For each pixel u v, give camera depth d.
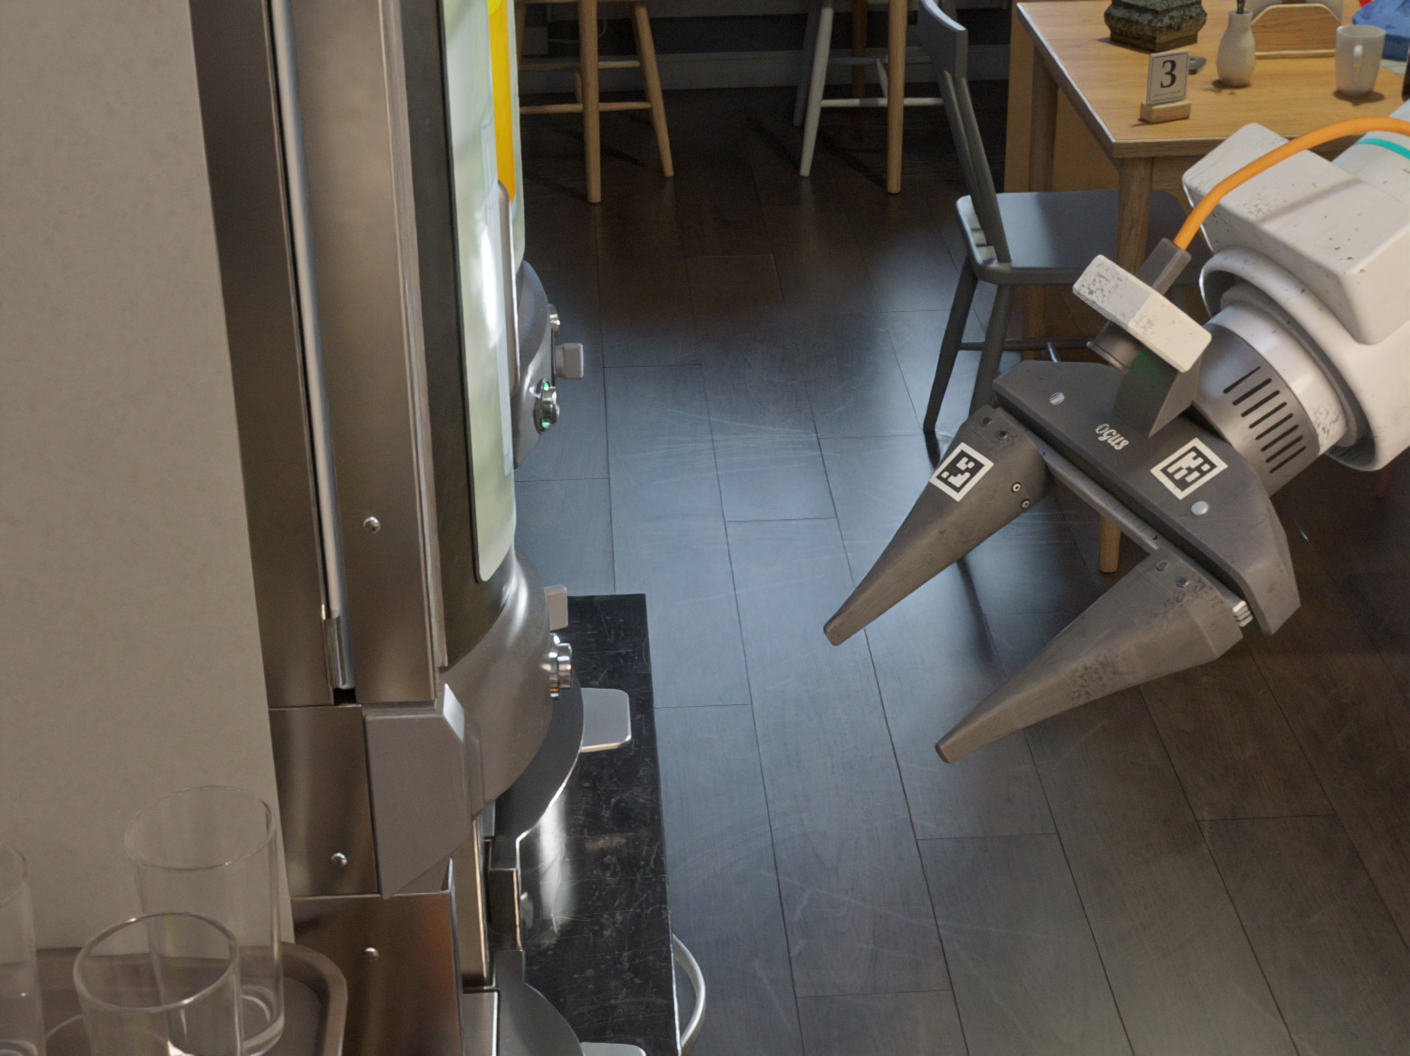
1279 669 3.545
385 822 1.088
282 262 0.967
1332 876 3.072
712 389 4.509
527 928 1.536
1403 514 3.998
